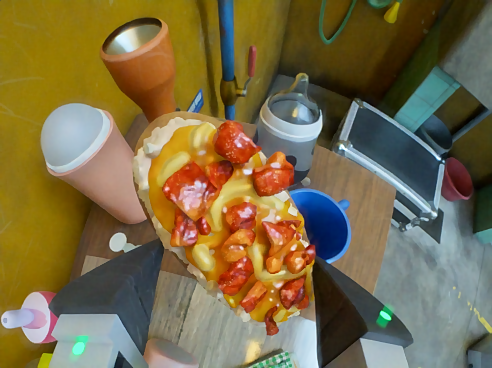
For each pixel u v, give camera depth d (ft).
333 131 2.173
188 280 0.824
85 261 0.821
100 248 0.806
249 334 0.865
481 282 2.522
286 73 1.722
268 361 0.839
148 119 0.381
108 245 0.801
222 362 0.904
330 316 0.243
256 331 0.859
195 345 0.894
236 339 0.874
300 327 0.839
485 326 2.775
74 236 0.753
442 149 1.330
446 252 2.545
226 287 0.268
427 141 1.390
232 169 0.167
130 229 0.777
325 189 0.662
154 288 0.274
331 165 0.617
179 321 0.872
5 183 0.310
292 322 0.837
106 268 0.207
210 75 0.730
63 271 0.792
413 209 1.946
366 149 1.615
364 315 0.184
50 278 0.729
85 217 0.754
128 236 0.786
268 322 0.330
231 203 0.196
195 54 0.488
